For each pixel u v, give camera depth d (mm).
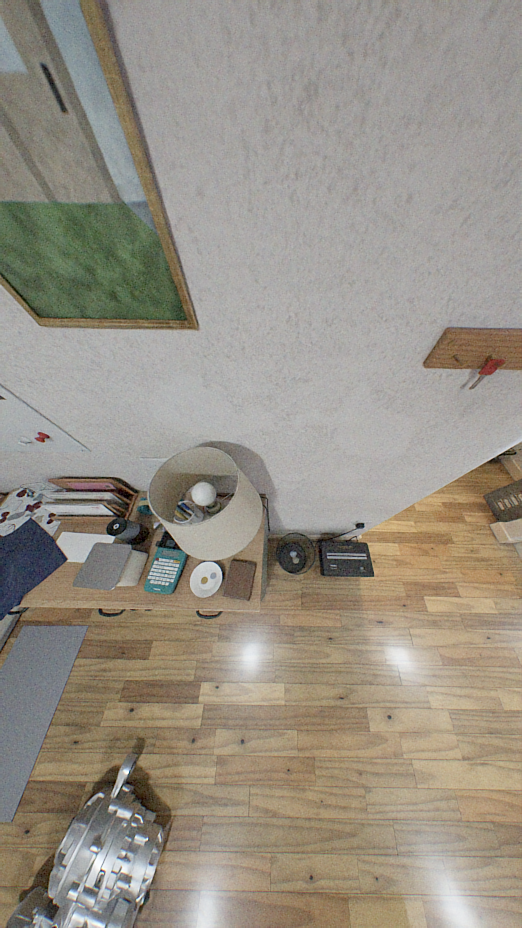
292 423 469
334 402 413
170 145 173
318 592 1379
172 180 188
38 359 344
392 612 1324
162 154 177
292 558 1487
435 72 147
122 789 882
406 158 177
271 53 143
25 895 816
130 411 445
